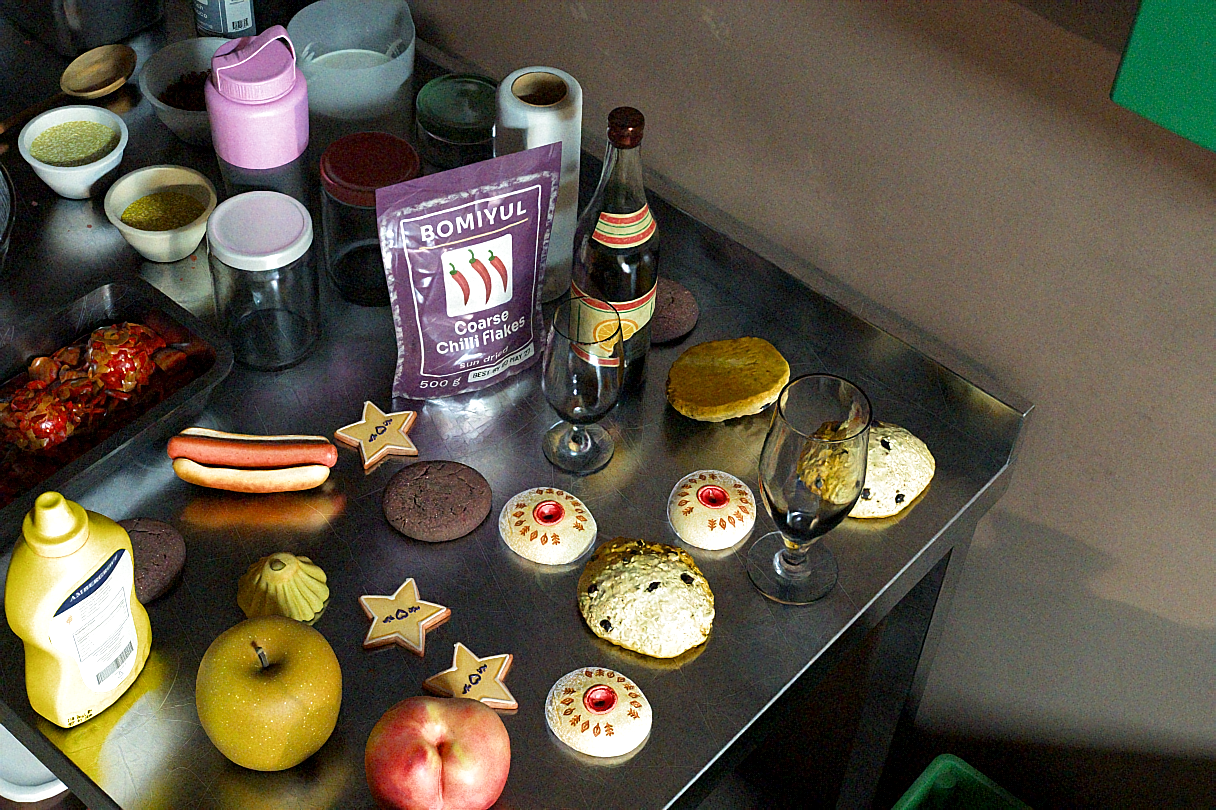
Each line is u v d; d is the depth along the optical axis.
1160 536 1.448
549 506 1.387
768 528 1.409
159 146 1.688
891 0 1.342
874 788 1.792
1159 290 1.318
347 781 1.235
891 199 1.450
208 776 1.232
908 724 1.738
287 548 1.371
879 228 1.477
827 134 1.460
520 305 1.454
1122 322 1.357
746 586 1.369
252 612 1.317
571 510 1.386
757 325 1.565
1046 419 1.464
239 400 1.472
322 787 1.231
